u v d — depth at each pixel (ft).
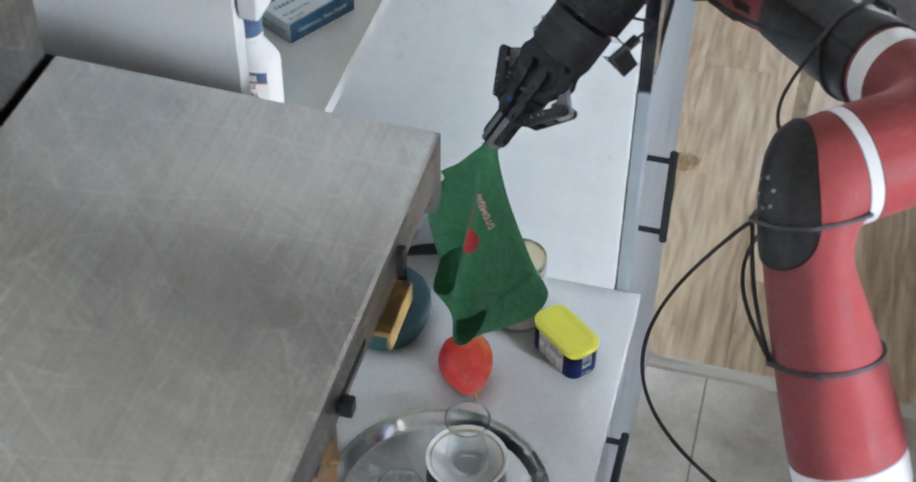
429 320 7.017
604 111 6.497
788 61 13.447
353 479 6.334
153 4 4.160
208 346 3.392
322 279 3.677
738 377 10.738
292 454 3.360
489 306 5.906
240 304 3.502
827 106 12.989
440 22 6.406
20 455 3.008
